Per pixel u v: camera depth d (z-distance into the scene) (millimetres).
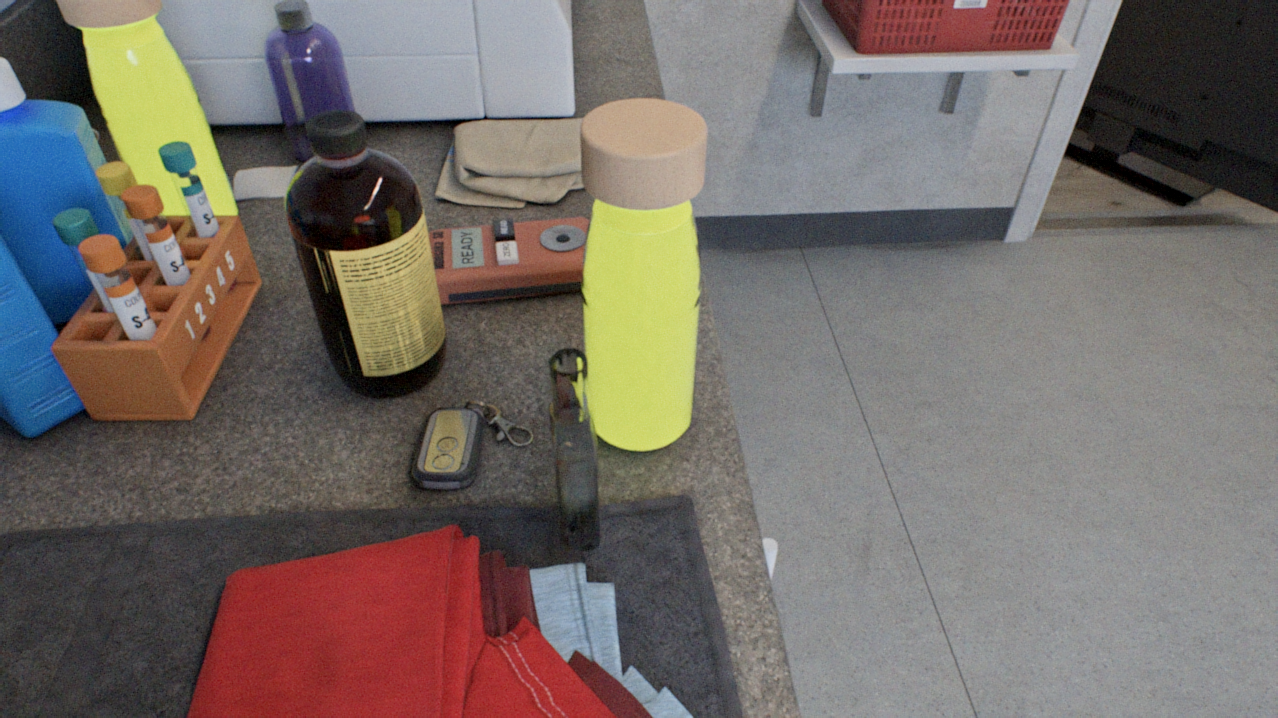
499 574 423
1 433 519
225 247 572
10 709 387
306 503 482
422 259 498
